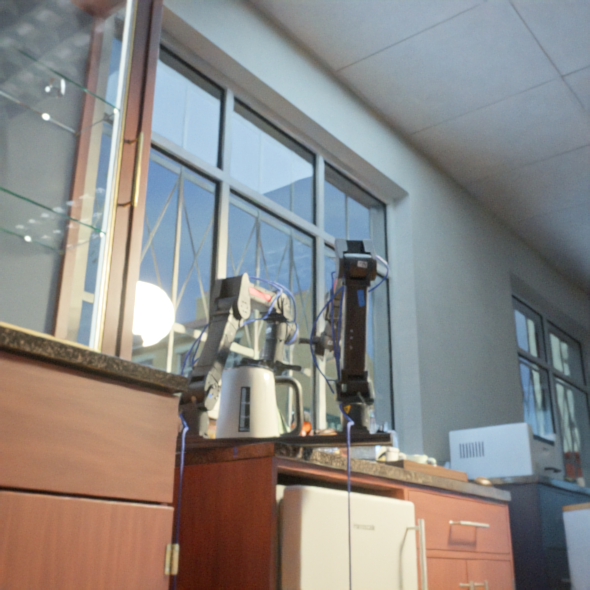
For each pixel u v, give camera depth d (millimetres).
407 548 1765
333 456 1656
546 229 4471
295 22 2808
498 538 2274
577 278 5208
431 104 3290
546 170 3821
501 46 2929
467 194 4016
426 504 1966
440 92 3208
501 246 4268
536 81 3135
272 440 1575
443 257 3586
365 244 1673
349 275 1610
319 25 2821
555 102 3274
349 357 1604
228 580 1484
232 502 1536
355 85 3170
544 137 3532
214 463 1599
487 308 3897
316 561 1482
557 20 2789
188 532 1588
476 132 3496
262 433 1713
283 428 2009
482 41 2901
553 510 2831
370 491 1951
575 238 4588
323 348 1995
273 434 1736
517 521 2755
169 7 2323
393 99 3259
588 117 3374
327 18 2785
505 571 2264
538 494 2744
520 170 3823
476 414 3504
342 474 1689
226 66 2583
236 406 1735
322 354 1999
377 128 3312
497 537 2270
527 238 4596
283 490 1516
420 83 3150
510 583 2274
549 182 3936
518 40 2898
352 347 1606
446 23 2809
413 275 3291
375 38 2888
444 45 2924
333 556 1529
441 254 3575
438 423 3175
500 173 3854
